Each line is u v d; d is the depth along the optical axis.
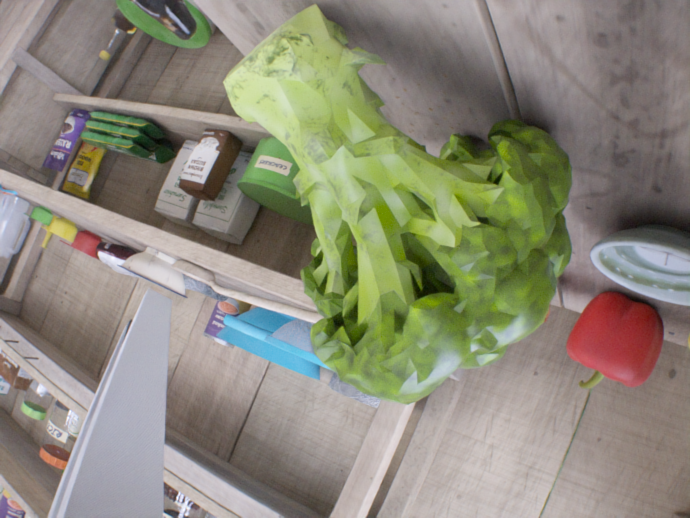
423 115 0.309
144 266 0.937
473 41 0.224
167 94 1.745
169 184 1.442
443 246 0.215
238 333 1.060
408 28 0.234
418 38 0.238
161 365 0.138
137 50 1.860
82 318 1.572
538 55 0.213
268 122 0.234
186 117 1.310
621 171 0.269
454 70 0.252
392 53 0.259
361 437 1.143
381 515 1.022
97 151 1.667
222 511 0.896
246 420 1.259
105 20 1.788
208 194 1.275
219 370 1.329
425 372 0.219
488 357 0.245
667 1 0.149
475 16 0.207
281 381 1.255
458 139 0.301
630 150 0.246
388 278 0.239
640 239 0.284
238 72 0.221
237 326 0.941
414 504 1.055
